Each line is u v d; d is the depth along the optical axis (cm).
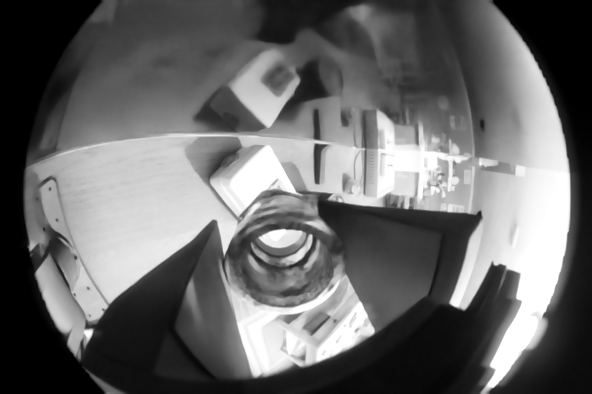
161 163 19.3
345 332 124.9
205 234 5.9
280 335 130.4
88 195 10.8
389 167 69.0
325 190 49.1
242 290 6.8
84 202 10.2
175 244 21.7
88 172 10.5
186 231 23.0
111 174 13.6
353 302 139.9
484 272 168.6
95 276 10.6
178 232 22.1
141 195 17.5
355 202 65.7
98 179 12.0
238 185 21.5
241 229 6.5
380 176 67.1
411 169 99.3
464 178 371.3
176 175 21.3
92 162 10.9
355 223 7.1
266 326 116.1
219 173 23.7
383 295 5.8
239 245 6.4
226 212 28.1
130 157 15.6
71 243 7.4
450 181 188.6
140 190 17.3
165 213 20.4
